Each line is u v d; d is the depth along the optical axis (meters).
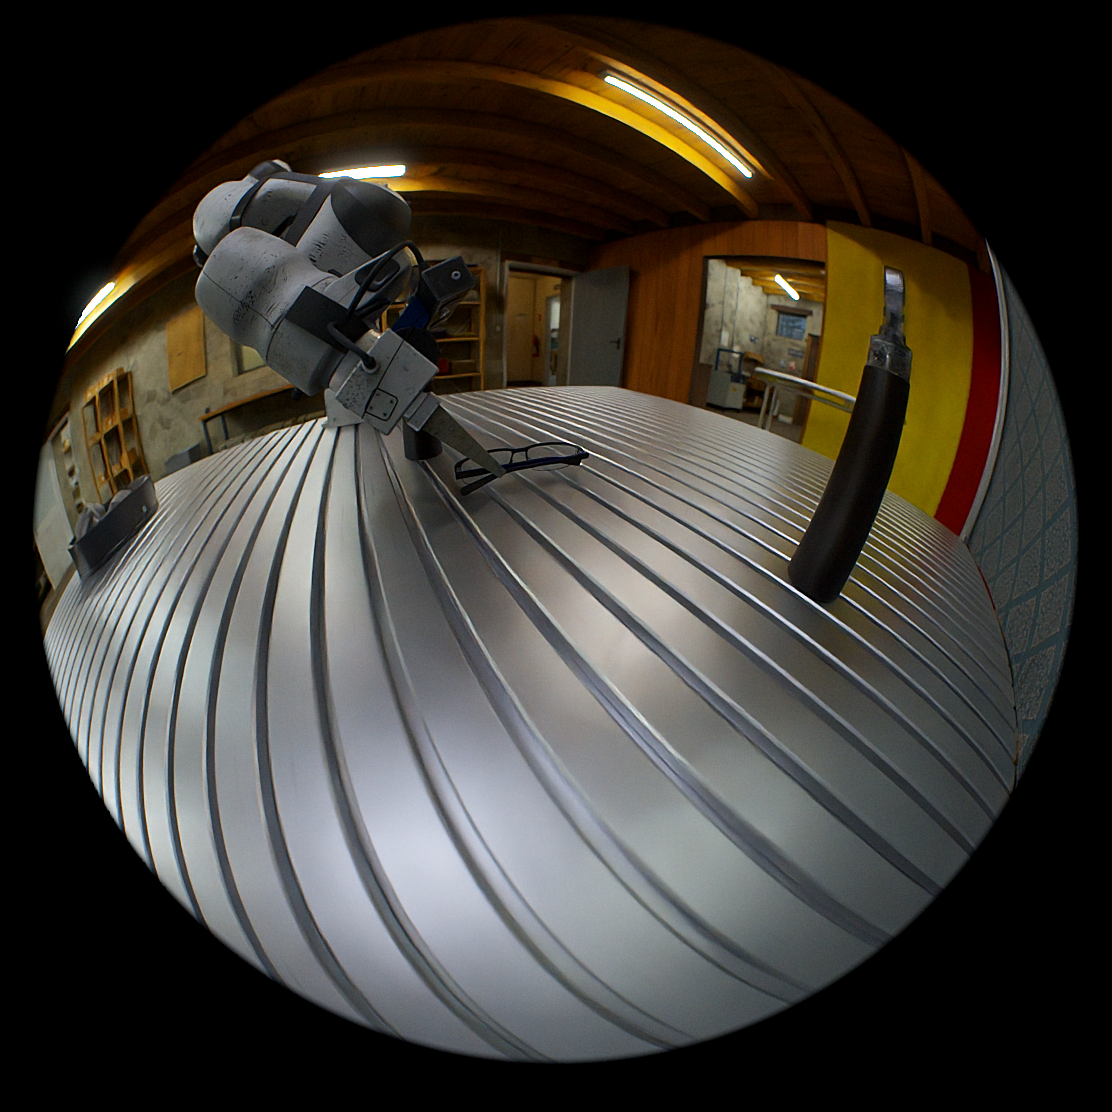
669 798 0.087
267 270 0.098
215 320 0.099
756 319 6.200
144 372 1.020
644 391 3.760
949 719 0.066
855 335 1.416
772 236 1.572
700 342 2.921
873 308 1.147
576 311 3.974
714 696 0.128
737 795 0.083
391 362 0.171
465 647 0.159
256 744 0.079
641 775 0.096
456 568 0.195
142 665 0.069
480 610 0.166
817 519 0.170
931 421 1.080
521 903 0.059
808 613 0.166
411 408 0.192
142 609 0.102
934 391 0.969
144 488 0.207
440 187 1.627
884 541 0.256
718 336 5.815
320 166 0.674
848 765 0.078
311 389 0.175
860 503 0.137
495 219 2.722
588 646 0.150
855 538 0.146
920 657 0.117
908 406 1.230
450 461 0.358
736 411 6.582
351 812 0.077
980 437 0.674
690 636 0.155
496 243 2.949
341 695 0.112
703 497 0.306
